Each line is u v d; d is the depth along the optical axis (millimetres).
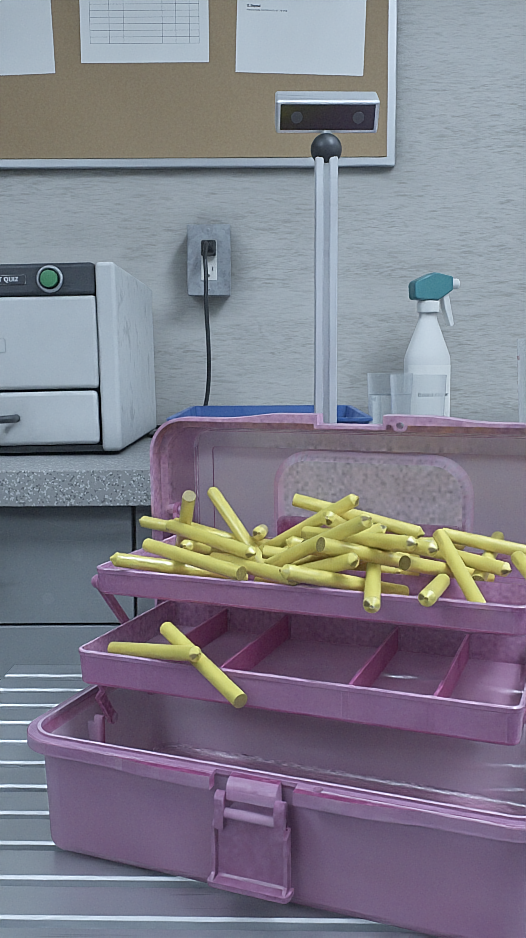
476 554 605
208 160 1512
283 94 774
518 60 1507
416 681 549
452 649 594
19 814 596
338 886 475
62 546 1017
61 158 1510
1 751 689
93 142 1506
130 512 1012
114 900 496
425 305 1421
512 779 591
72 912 486
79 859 538
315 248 788
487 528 651
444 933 456
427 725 473
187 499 587
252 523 721
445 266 1549
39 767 671
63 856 541
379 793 455
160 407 1579
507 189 1533
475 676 557
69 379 1104
